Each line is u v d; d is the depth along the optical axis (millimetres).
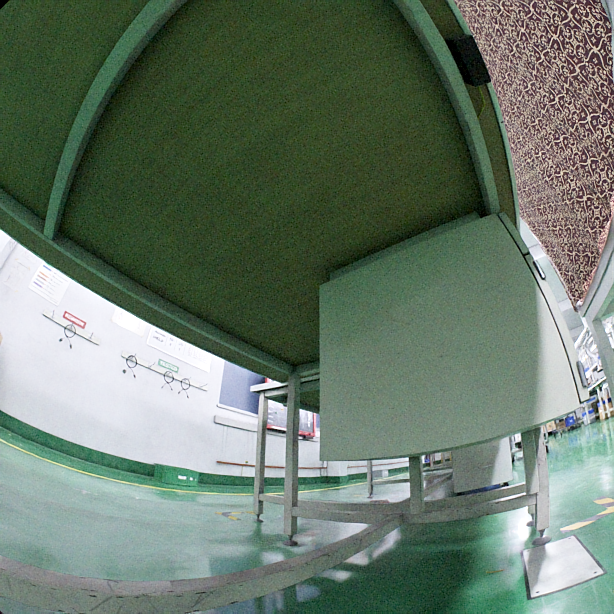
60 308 1813
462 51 188
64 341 1780
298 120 339
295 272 644
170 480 1906
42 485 500
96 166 353
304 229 531
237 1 164
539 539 319
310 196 463
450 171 394
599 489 388
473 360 340
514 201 417
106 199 424
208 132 345
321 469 4230
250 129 348
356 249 576
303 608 289
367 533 442
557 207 615
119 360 2257
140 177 397
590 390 3261
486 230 410
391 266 516
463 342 362
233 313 802
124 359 2310
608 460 604
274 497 1103
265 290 704
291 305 762
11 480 347
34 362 1443
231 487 2561
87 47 150
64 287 1888
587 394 204
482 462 1249
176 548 513
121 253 565
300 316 811
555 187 543
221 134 351
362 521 657
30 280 1549
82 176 362
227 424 3094
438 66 225
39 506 332
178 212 480
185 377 2888
